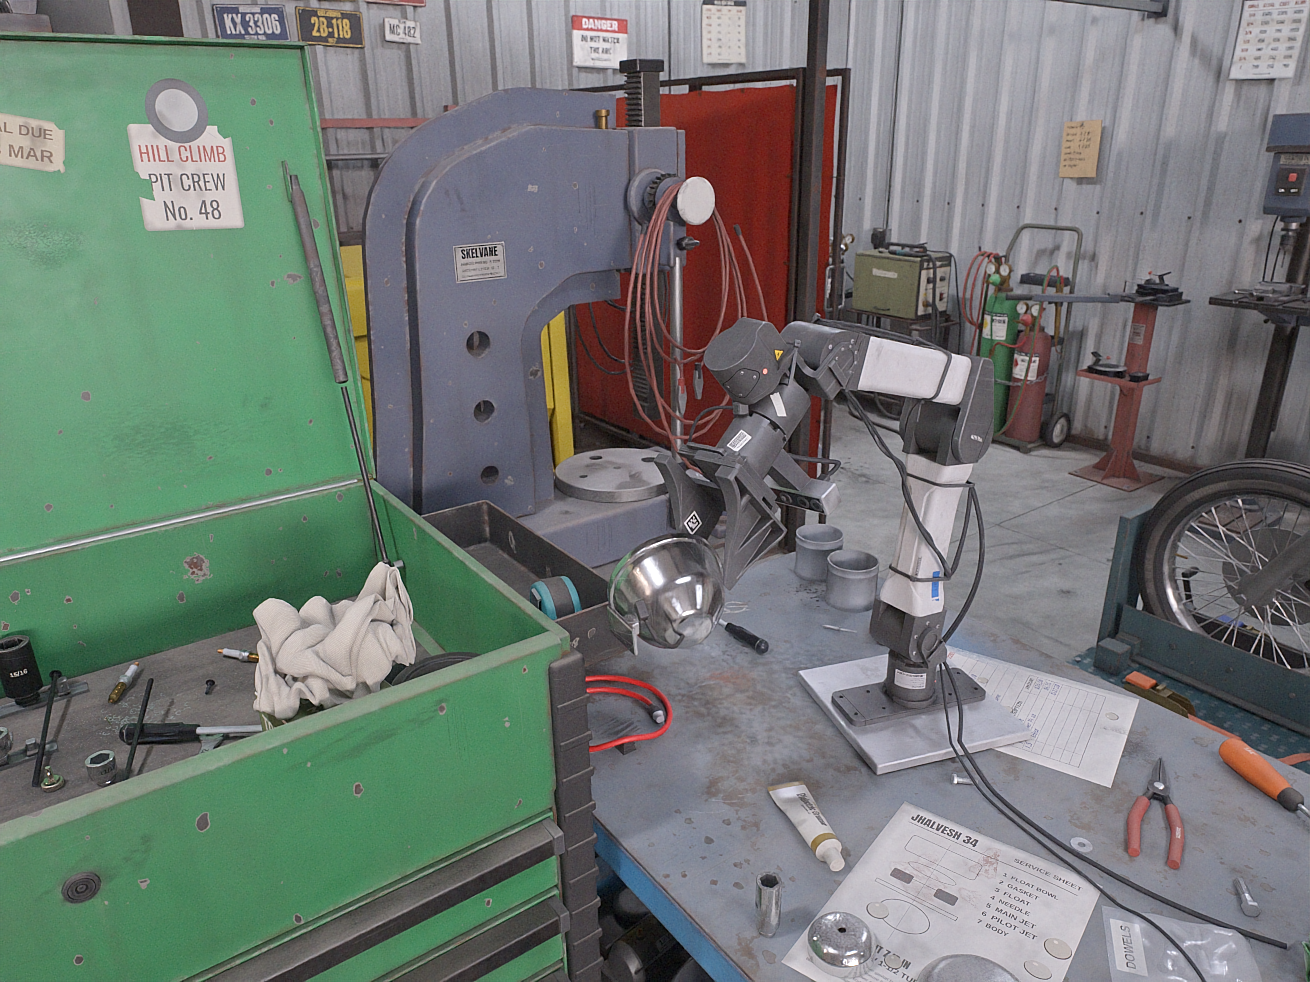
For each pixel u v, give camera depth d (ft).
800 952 2.842
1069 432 16.477
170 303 3.755
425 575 3.890
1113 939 2.849
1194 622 8.324
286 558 4.163
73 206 3.490
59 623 3.686
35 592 3.603
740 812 3.438
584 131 4.714
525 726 2.941
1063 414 16.008
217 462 3.998
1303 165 10.953
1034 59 15.525
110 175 3.537
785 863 3.193
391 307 4.523
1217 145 13.514
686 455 2.921
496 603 3.302
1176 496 8.046
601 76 16.681
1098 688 4.156
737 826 3.369
